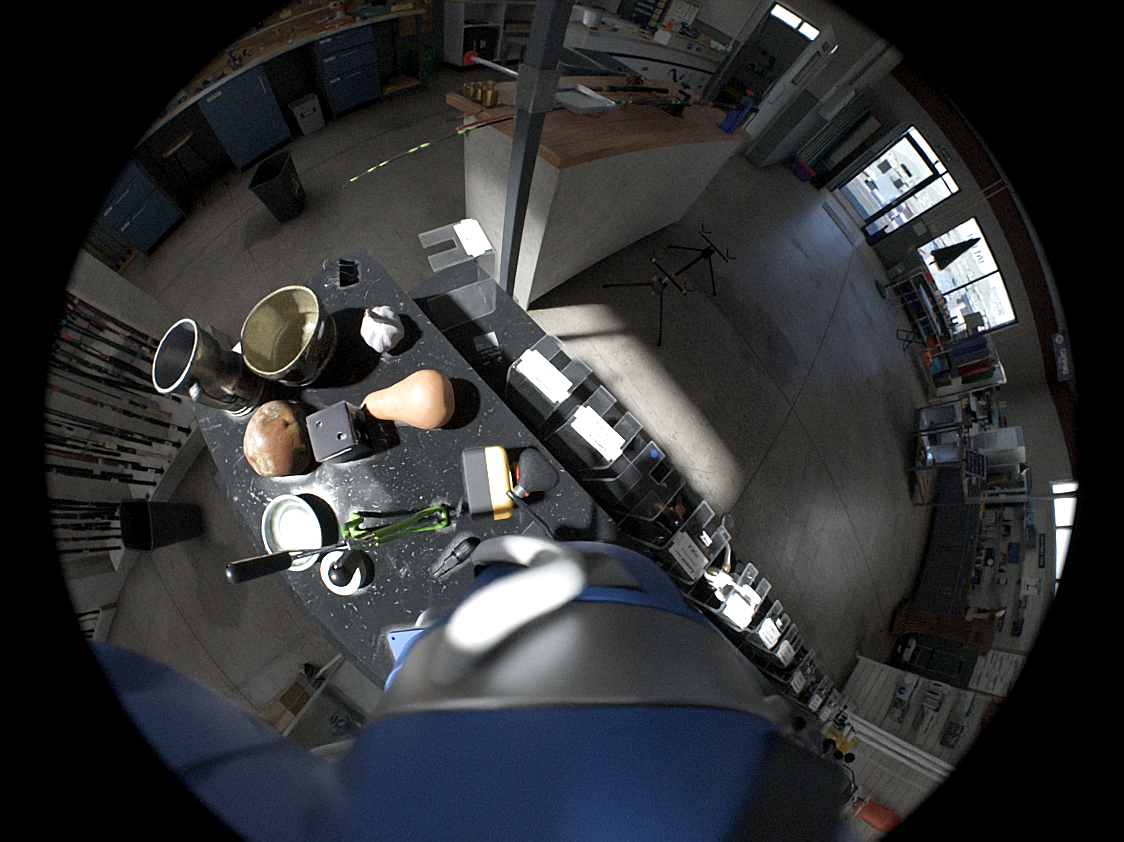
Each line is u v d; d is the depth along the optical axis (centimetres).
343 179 133.0
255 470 25.3
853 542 188.6
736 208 214.0
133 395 58.8
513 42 99.6
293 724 40.8
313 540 28.1
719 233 197.0
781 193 257.0
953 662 119.6
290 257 119.7
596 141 63.8
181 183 80.1
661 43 124.2
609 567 5.1
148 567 69.1
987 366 177.7
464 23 121.7
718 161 117.4
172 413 79.8
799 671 42.3
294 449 26.5
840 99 123.2
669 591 7.2
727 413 166.6
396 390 29.3
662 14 135.8
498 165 77.5
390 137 145.6
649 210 131.7
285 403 27.2
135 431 55.8
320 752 8.8
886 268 348.0
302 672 86.5
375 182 138.1
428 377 29.0
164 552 76.5
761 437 171.3
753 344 182.4
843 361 217.5
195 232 98.1
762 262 205.4
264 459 24.2
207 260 102.0
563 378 40.9
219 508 94.6
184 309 95.6
